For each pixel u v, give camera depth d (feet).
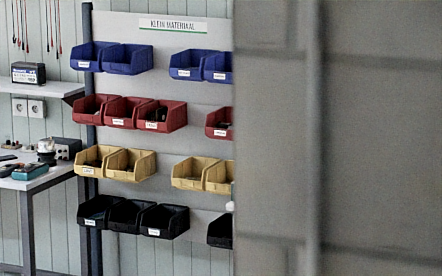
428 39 4.292
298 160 4.627
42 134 19.168
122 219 18.095
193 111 17.406
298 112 4.582
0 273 20.191
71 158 18.456
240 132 4.713
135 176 17.389
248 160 4.725
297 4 4.493
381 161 4.474
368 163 4.499
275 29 4.548
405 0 4.298
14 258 19.985
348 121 4.498
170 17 17.290
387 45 4.365
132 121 17.160
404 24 4.319
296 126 4.599
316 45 4.414
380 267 4.570
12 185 17.352
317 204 4.562
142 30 17.548
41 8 18.644
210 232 17.098
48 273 19.488
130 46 17.621
